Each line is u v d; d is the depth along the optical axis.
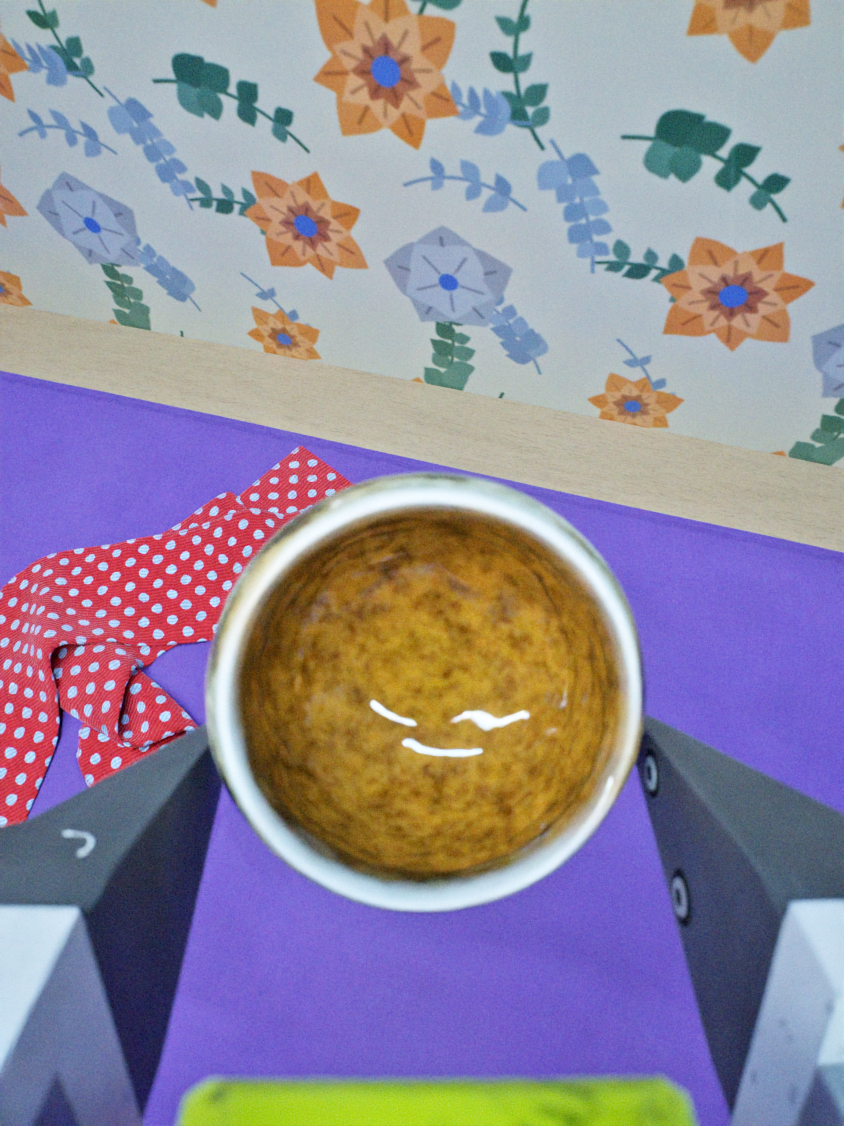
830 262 0.432
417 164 0.459
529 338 0.552
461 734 0.156
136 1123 0.093
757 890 0.086
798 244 0.428
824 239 0.421
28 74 0.482
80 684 0.492
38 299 0.685
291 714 0.146
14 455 0.614
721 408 0.553
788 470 0.568
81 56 0.460
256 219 0.532
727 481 0.566
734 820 0.098
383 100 0.430
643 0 0.349
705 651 0.502
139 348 0.666
